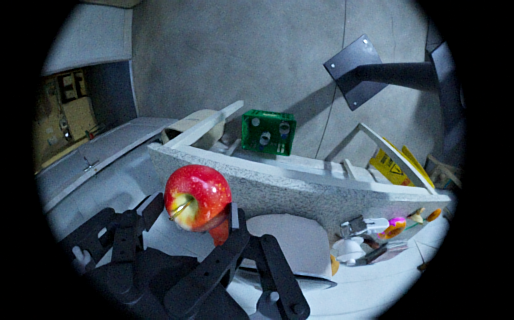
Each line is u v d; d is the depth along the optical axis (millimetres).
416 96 599
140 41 1080
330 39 711
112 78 1489
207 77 1103
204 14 838
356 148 997
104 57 850
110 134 1075
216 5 783
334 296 262
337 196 244
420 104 603
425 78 196
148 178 808
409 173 348
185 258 51
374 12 479
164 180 416
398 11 374
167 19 908
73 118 1689
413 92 601
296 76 912
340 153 1065
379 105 781
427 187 230
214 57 1005
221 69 1039
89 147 769
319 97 928
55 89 1069
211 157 401
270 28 796
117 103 1701
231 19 823
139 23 970
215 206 108
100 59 812
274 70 937
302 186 269
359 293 235
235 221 91
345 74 779
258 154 1190
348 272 341
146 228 75
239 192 316
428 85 192
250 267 189
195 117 979
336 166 1071
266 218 293
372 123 861
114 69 1391
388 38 528
